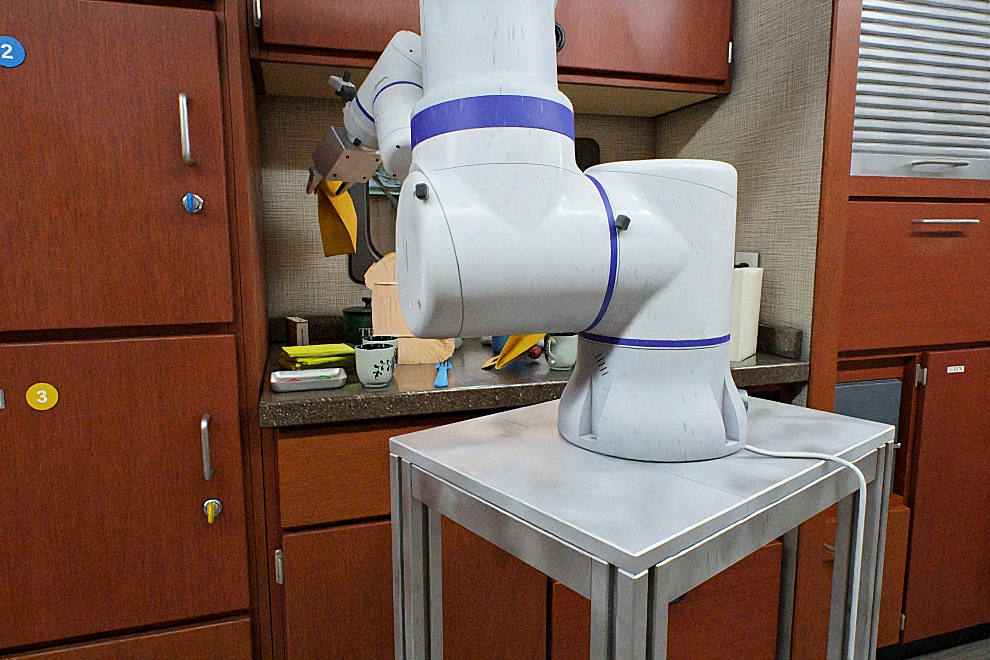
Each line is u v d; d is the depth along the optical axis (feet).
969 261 5.081
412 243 1.868
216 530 3.212
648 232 1.923
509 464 1.979
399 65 3.432
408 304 1.975
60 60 2.765
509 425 2.384
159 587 3.166
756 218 4.535
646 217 1.933
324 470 3.335
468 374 3.750
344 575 3.440
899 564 5.284
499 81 1.798
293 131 4.824
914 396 5.183
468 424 2.398
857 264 4.749
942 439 5.246
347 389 3.393
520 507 1.714
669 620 4.125
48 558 3.002
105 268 2.918
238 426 3.182
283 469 3.272
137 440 3.050
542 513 1.647
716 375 2.070
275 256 4.900
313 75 4.152
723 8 4.551
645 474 1.893
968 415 5.300
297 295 4.985
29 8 2.709
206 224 3.019
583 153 5.508
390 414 3.323
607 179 1.995
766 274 4.463
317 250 4.986
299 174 4.876
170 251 2.988
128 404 3.019
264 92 4.641
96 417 2.985
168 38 2.875
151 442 3.070
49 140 2.791
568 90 4.604
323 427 3.313
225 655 3.306
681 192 1.937
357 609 3.487
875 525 2.341
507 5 1.840
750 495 1.739
